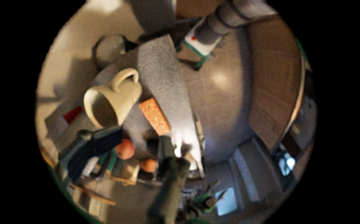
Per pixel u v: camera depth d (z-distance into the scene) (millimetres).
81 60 266
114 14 172
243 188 1247
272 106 654
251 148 1623
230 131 1575
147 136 286
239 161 1722
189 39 491
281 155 1115
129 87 136
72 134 88
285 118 423
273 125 656
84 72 318
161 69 175
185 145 315
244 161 1459
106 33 311
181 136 286
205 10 504
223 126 1485
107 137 59
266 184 626
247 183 1127
